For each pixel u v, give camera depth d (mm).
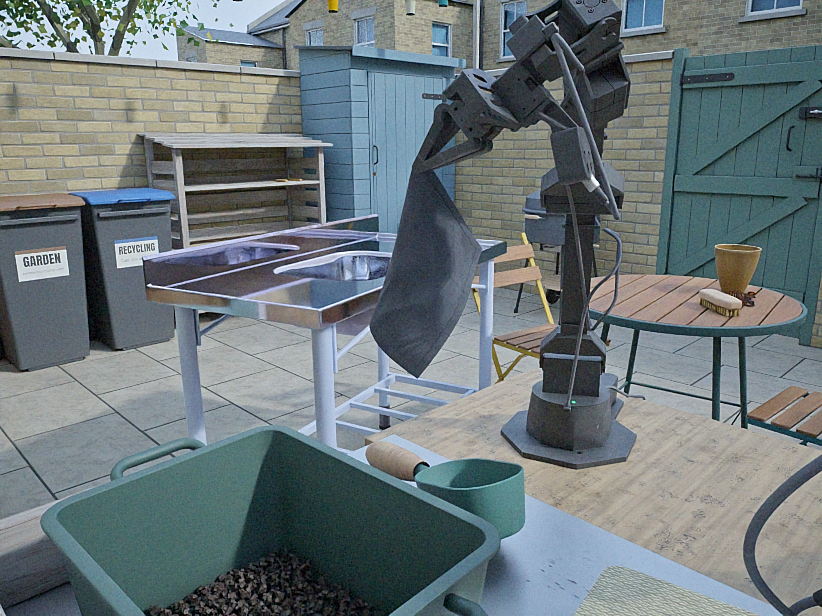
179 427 2904
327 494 539
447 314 661
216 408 3116
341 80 4868
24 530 535
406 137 5281
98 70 4183
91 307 4142
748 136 3995
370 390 2609
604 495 872
